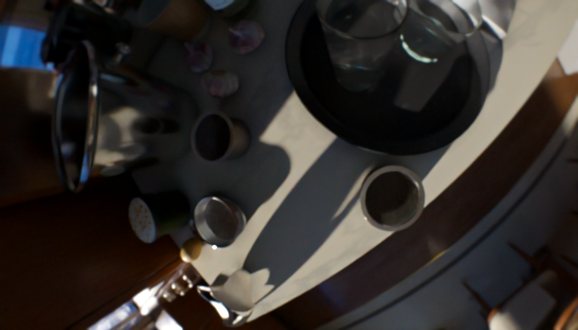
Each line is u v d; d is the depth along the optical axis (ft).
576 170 2.005
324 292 4.461
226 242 1.117
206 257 1.268
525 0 0.379
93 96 0.417
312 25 0.800
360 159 0.887
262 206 1.069
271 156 1.003
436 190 0.809
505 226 2.978
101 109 0.464
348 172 0.914
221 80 0.846
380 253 3.921
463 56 0.629
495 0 0.442
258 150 1.016
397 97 0.772
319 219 0.995
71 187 0.603
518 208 2.815
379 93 0.792
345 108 0.847
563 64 1.582
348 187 0.927
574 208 2.134
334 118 0.871
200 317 3.337
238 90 0.984
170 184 1.241
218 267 1.254
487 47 0.579
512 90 0.583
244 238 1.143
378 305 4.146
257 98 0.964
